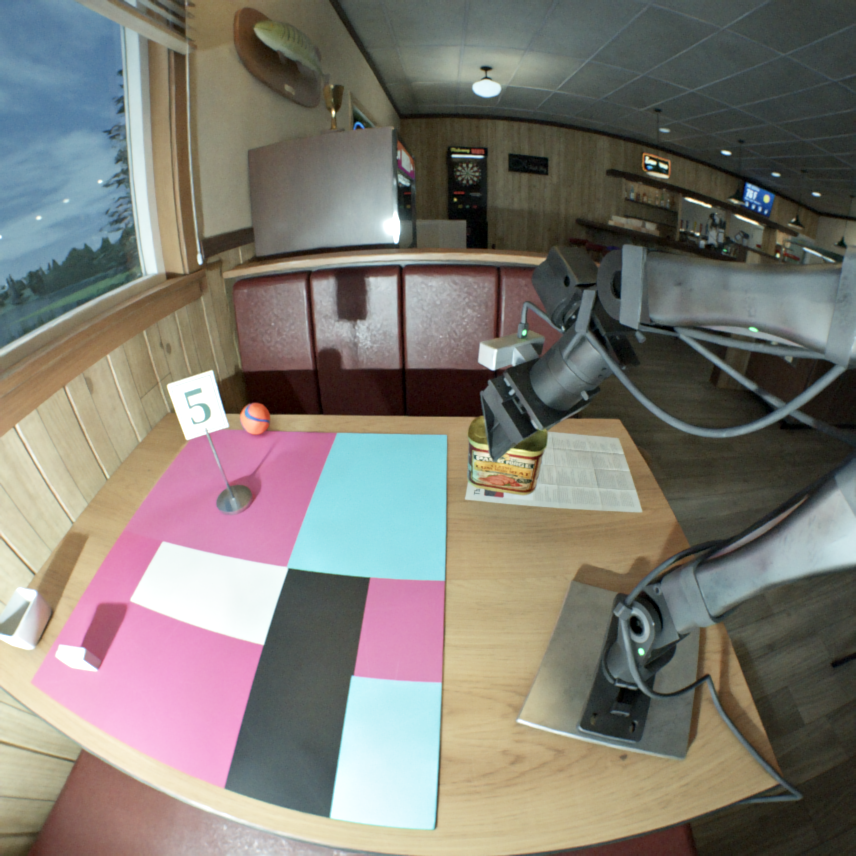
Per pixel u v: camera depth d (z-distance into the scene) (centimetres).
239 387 122.7
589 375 32.7
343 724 28.0
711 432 20.9
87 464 53.3
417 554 48.4
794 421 177.9
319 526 52.5
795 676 62.4
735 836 33.3
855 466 8.8
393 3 142.7
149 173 64.9
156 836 23.2
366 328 111.1
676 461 173.7
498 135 486.3
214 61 64.6
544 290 35.4
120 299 66.7
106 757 18.1
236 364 119.7
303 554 47.9
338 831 17.7
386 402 121.5
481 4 142.5
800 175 290.3
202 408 46.5
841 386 156.8
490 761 24.4
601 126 427.6
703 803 15.3
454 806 20.3
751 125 218.7
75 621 31.0
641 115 321.9
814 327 10.3
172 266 82.1
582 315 30.0
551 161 502.5
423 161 522.0
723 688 25.0
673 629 21.9
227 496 55.9
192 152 72.5
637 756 21.7
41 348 43.0
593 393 35.2
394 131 97.7
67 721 19.6
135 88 48.9
